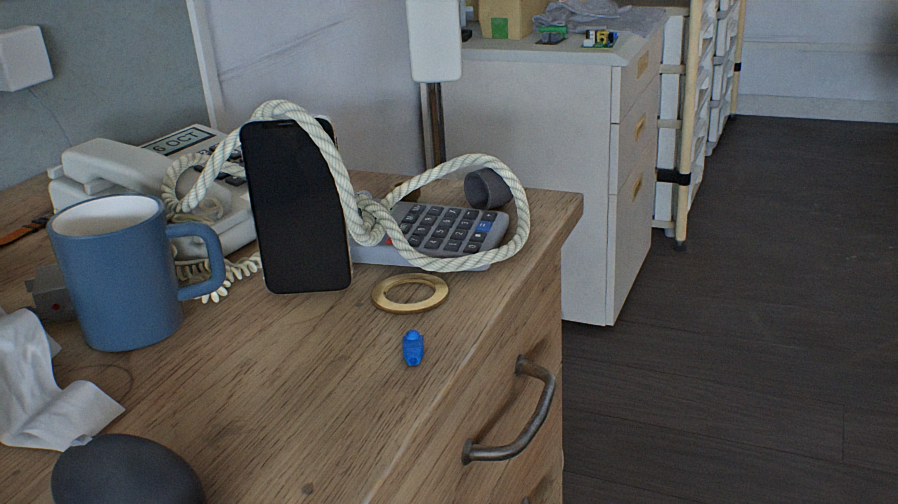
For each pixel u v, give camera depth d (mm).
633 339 1944
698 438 1623
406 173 1925
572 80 1742
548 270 829
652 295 2118
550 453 929
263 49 1378
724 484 1508
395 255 714
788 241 2338
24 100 978
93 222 644
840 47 3103
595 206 1844
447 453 632
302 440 519
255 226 659
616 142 1764
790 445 1591
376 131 1768
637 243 2117
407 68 1864
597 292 1934
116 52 1094
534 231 766
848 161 2833
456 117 1885
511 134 1849
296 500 472
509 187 801
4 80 925
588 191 1835
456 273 702
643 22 1893
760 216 2493
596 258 1898
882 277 2131
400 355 596
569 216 799
